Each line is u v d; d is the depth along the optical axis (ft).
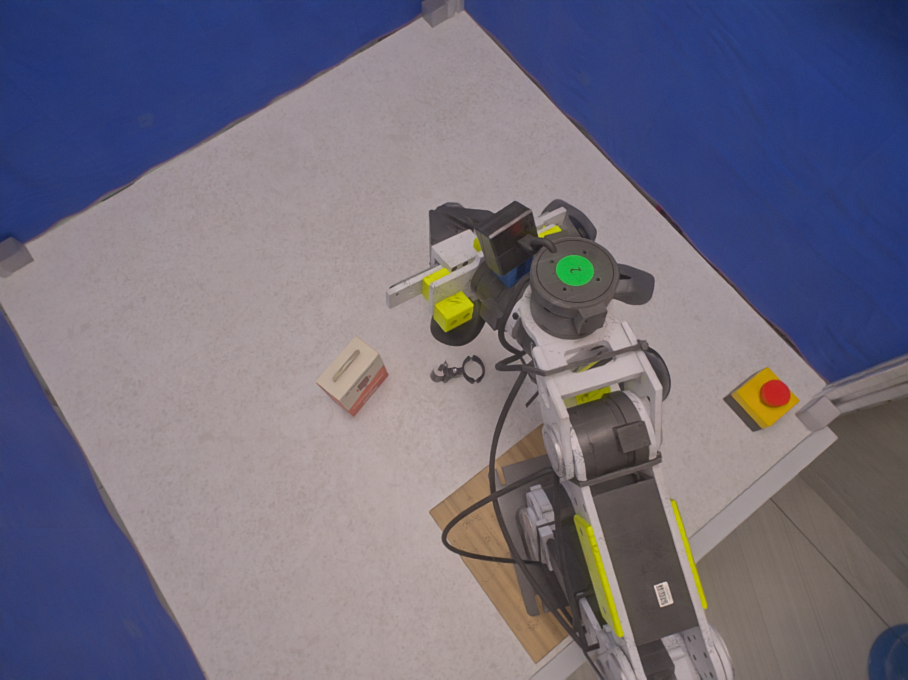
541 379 1.434
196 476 3.013
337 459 3.038
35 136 2.972
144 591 2.760
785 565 5.462
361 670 2.741
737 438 3.070
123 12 2.758
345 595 2.839
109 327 3.262
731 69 2.514
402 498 2.977
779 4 2.180
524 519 2.604
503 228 1.459
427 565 2.880
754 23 2.303
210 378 3.171
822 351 3.051
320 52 3.656
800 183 2.560
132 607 2.596
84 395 3.144
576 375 1.405
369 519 2.946
